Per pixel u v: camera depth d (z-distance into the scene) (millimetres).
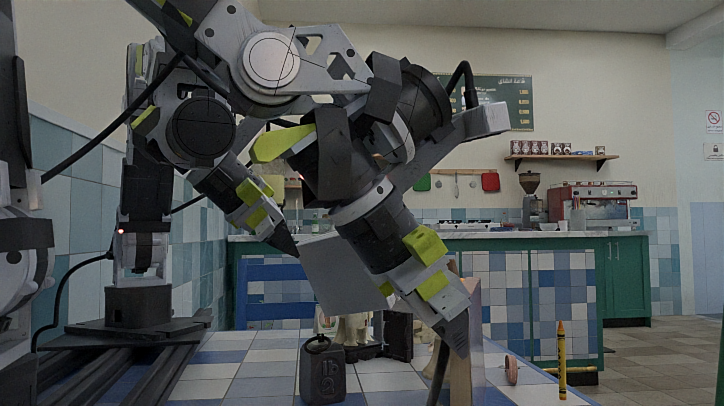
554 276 3006
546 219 5307
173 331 798
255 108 400
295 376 707
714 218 5511
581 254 3032
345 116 389
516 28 5402
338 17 5078
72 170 994
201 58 416
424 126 418
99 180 1124
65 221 964
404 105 408
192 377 706
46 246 366
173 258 1740
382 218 392
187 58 501
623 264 4745
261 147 381
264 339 951
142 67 621
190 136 485
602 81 5470
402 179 428
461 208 5218
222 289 2724
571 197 4792
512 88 5338
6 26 370
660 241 5427
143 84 764
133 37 1346
